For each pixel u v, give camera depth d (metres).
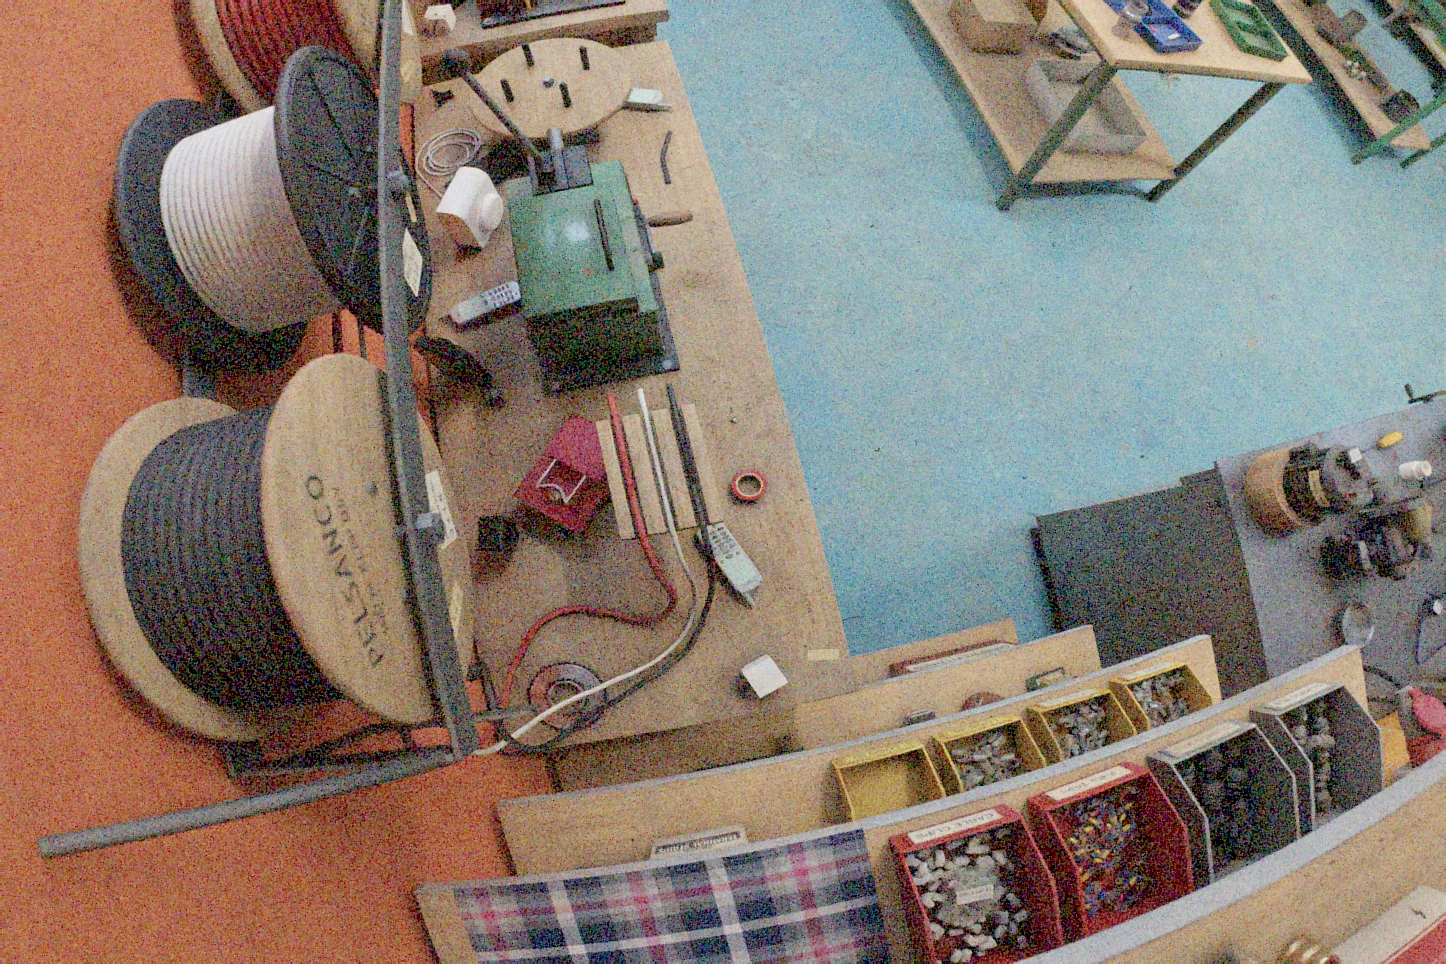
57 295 0.328
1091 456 1.892
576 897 0.555
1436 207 2.172
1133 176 1.896
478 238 1.111
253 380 0.574
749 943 0.545
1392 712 0.917
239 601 0.323
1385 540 0.884
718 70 2.182
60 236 0.329
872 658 1.623
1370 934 0.261
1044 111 1.921
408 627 0.422
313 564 0.324
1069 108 1.514
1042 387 1.935
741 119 2.131
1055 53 2.013
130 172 0.359
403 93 0.624
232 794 0.397
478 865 0.768
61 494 0.317
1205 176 2.129
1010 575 1.821
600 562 1.038
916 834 0.553
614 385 1.095
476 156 1.193
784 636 1.016
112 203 0.383
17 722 0.242
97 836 0.235
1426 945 0.223
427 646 0.444
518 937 0.545
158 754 0.341
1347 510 0.818
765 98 2.153
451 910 0.550
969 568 1.826
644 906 0.554
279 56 0.511
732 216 2.045
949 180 2.086
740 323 1.117
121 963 0.235
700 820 0.847
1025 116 1.937
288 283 0.459
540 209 0.883
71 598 0.308
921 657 1.618
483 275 1.137
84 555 0.295
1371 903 0.274
